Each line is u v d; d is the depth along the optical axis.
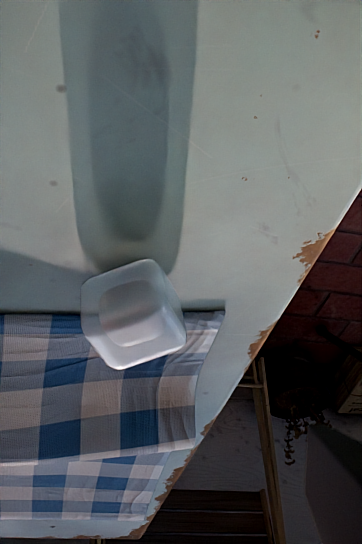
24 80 0.140
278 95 0.149
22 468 0.261
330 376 1.788
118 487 0.287
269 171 0.165
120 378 0.222
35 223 0.170
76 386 0.219
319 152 0.162
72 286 0.190
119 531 0.327
